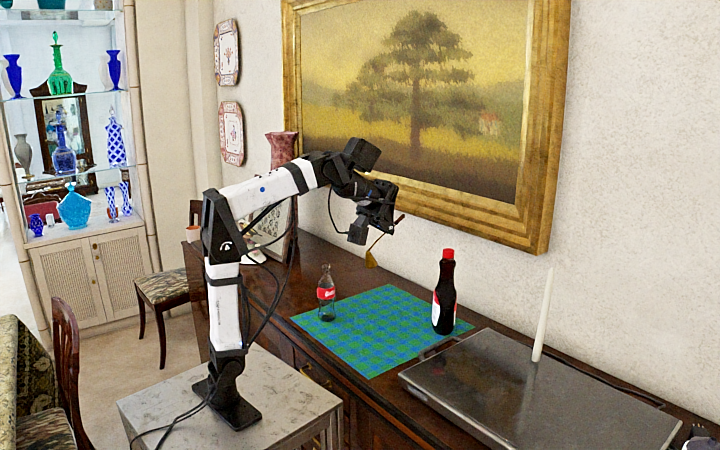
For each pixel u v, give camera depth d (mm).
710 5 717
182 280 2728
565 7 924
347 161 914
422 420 918
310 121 1886
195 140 2938
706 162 787
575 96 989
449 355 1064
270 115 2212
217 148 2851
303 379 1046
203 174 2926
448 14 1201
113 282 2915
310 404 960
